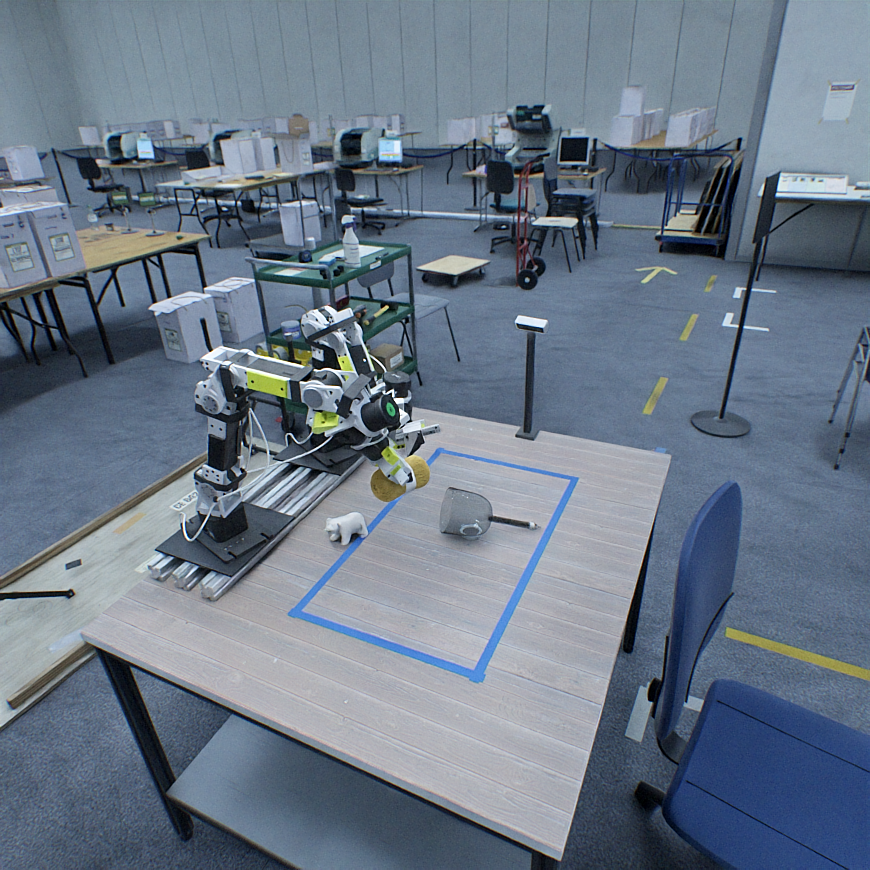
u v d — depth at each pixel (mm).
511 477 1699
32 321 4304
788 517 2730
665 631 2200
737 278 5900
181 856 1614
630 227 8014
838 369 4040
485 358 4441
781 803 1225
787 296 5374
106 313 5743
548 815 915
